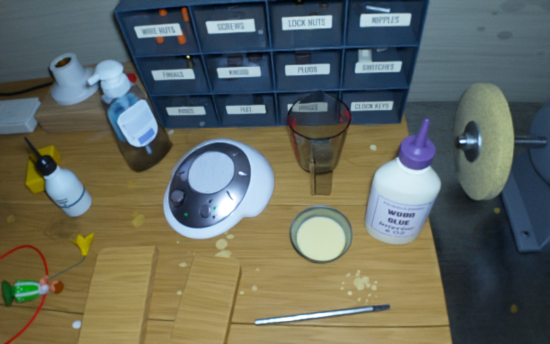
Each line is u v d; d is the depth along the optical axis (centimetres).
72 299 45.1
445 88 73.6
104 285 44.1
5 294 40.9
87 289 45.8
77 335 42.2
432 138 68.9
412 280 43.1
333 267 45.0
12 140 64.1
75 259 48.5
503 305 49.4
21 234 51.6
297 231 46.2
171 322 42.6
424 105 74.2
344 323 40.9
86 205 52.7
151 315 43.3
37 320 43.6
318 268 45.0
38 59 72.7
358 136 57.4
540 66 67.1
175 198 49.2
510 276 51.8
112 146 60.6
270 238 48.0
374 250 45.8
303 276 44.6
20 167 59.8
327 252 44.2
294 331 40.9
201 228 48.3
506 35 62.8
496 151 41.3
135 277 44.4
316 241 45.2
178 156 58.0
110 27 66.8
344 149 56.0
